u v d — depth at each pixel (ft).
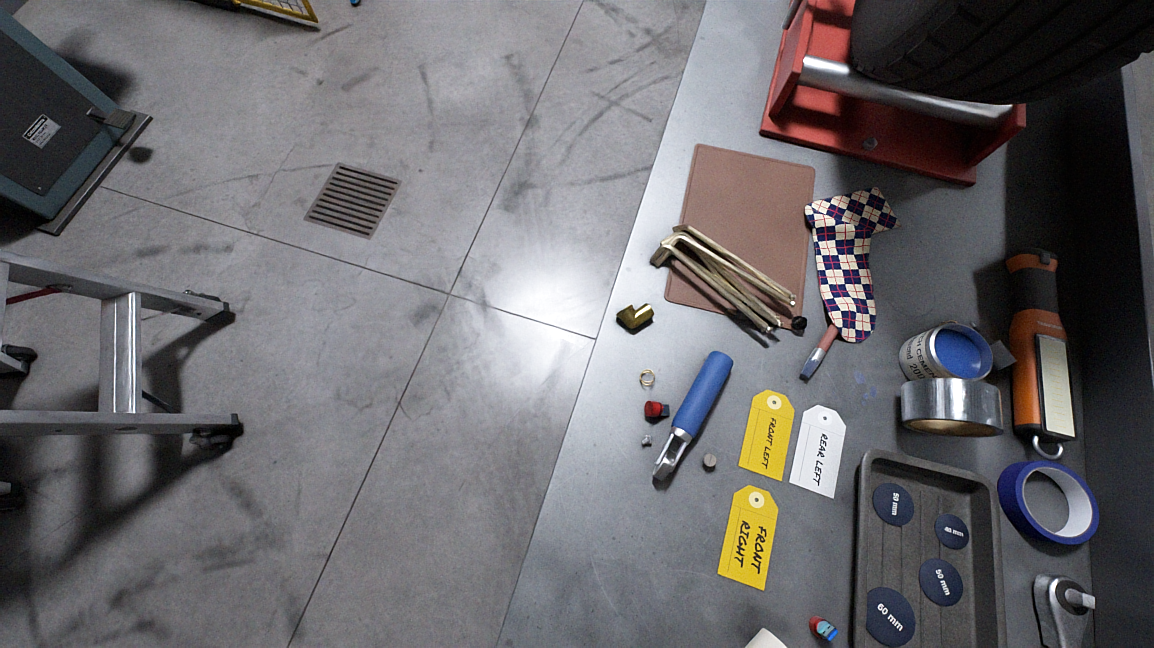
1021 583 1.765
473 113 6.184
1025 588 1.759
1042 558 1.795
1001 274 2.212
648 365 2.049
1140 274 1.932
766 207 2.325
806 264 2.217
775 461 1.908
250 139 6.016
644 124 6.138
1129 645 1.600
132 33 6.646
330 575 4.308
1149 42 1.315
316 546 4.391
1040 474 1.901
